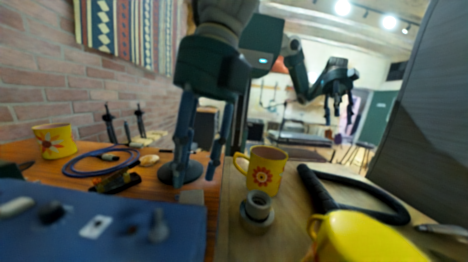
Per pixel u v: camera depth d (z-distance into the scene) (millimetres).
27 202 98
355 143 2242
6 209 88
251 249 167
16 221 86
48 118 494
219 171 358
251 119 3371
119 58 859
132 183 260
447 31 221
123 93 947
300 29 2893
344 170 427
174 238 100
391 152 328
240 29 156
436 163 232
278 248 170
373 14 1950
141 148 454
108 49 729
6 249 70
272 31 552
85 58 625
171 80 1757
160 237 97
